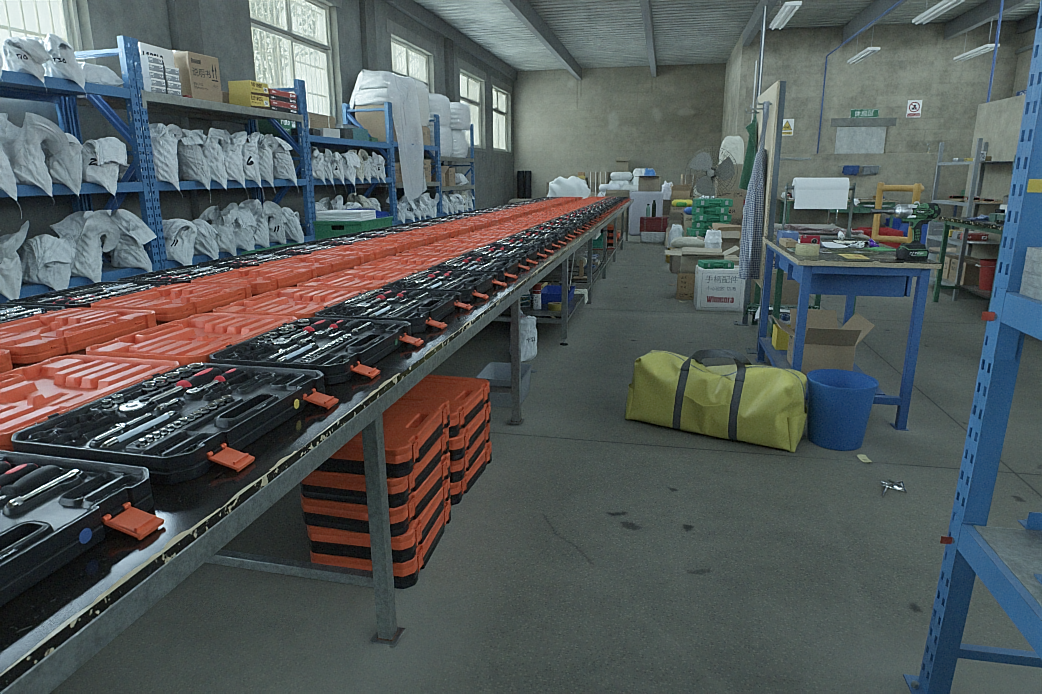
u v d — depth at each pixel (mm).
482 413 2583
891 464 2684
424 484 1988
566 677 1561
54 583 702
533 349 4226
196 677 1562
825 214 10488
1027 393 3527
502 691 1519
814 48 11797
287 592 1890
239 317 1880
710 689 1517
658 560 2036
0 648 602
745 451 2831
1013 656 1421
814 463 2704
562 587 1907
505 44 13249
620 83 16136
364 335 1672
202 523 828
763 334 4147
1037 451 2786
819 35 11725
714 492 2469
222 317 1892
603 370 4023
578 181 12988
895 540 2125
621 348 4528
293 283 2645
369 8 8426
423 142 9055
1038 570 1187
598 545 2123
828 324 3582
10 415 1089
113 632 693
